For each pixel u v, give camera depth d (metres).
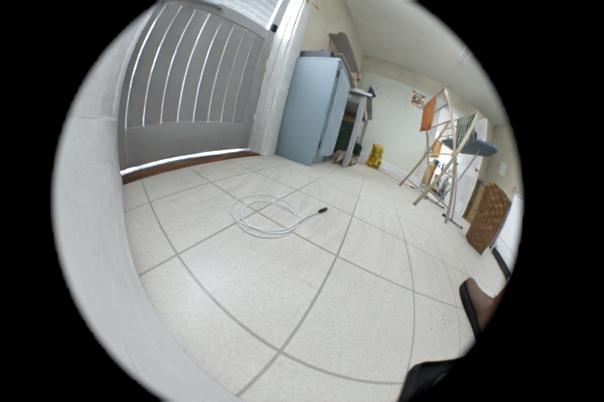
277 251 0.285
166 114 0.453
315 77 0.739
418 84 1.570
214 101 0.639
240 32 0.441
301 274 0.245
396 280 0.248
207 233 0.278
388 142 2.487
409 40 0.717
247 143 1.015
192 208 0.333
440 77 1.017
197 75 0.464
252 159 0.846
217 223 0.313
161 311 0.111
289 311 0.178
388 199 0.784
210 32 0.327
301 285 0.224
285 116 0.946
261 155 0.983
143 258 0.165
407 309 0.174
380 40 1.162
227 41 0.439
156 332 0.057
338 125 1.039
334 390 0.061
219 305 0.160
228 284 0.195
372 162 2.131
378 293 0.218
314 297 0.206
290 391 0.064
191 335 0.104
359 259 0.302
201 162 0.630
